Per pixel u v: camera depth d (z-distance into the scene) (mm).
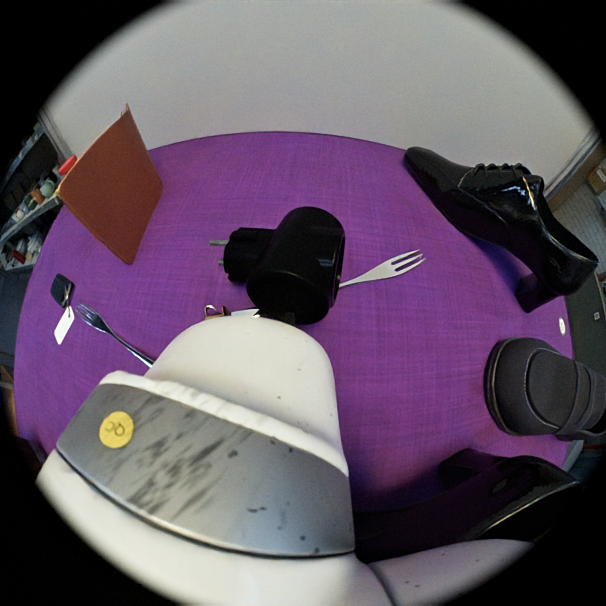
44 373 95
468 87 116
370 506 102
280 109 198
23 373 79
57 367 104
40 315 117
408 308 157
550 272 113
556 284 110
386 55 113
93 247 156
